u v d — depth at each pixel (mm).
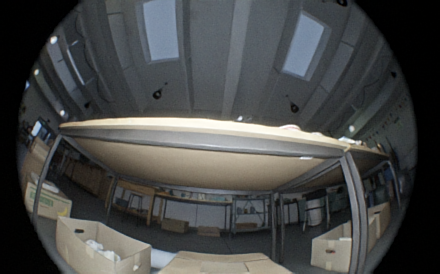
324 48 1682
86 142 402
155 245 867
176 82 3484
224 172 552
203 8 1471
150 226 1643
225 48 2481
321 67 2250
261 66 2831
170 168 562
